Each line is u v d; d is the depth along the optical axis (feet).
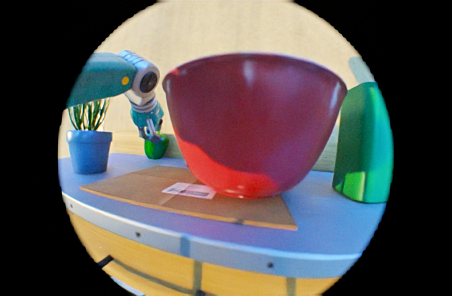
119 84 0.656
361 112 0.655
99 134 0.874
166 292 0.478
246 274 0.399
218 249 0.380
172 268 0.455
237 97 0.408
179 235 0.403
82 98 0.510
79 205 0.500
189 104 0.482
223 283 0.419
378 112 0.580
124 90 0.711
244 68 0.378
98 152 0.898
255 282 0.396
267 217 0.497
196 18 1.684
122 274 0.526
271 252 0.352
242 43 1.606
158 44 1.828
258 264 0.360
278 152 0.467
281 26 1.491
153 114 1.100
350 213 0.552
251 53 0.355
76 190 0.595
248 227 0.458
